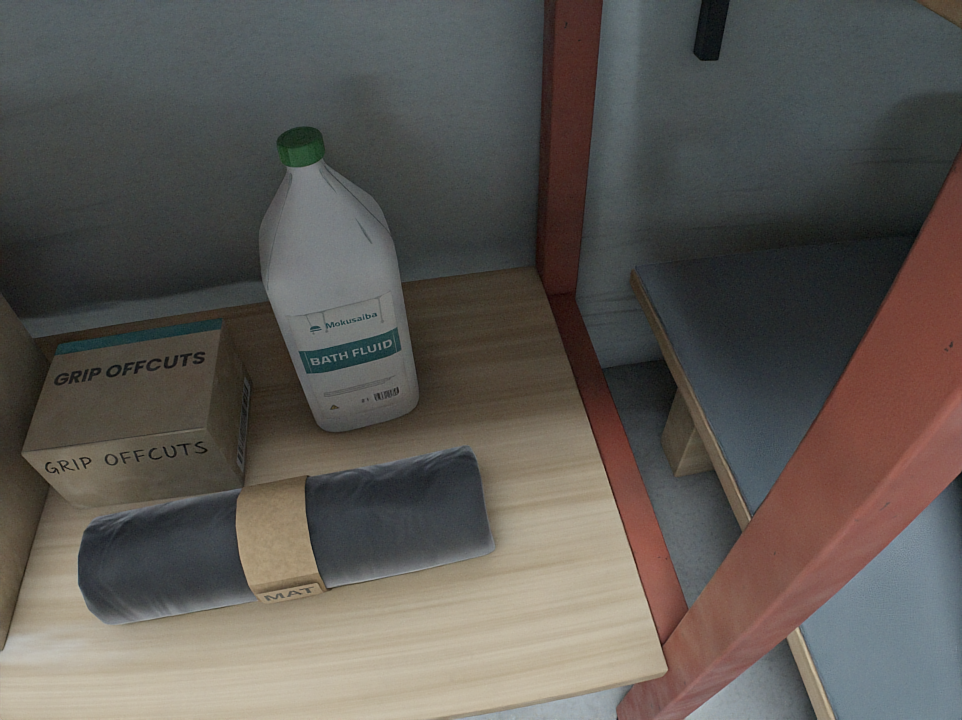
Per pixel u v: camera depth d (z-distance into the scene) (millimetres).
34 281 633
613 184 685
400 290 473
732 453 496
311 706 399
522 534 487
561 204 611
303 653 424
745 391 538
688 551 729
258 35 501
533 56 561
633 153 658
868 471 188
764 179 712
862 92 638
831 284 631
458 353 616
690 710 465
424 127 597
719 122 645
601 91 598
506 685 409
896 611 399
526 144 630
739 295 621
